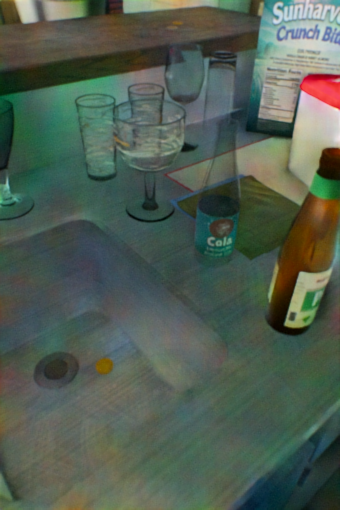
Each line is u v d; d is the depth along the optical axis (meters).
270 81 0.837
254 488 0.351
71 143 0.780
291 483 0.494
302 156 0.720
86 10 2.198
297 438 0.369
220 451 0.358
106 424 0.582
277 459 0.354
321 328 0.472
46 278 0.657
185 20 0.999
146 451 0.356
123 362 0.665
